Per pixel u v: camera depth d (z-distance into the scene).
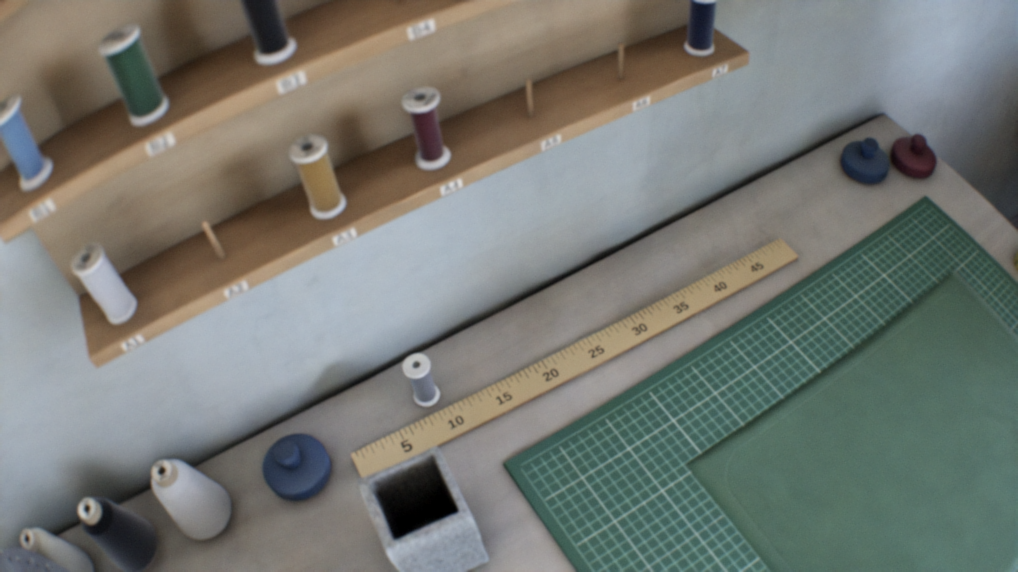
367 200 0.513
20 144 0.342
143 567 0.596
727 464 0.639
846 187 0.843
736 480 0.629
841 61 0.808
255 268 0.483
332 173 0.489
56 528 0.642
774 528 0.597
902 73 0.906
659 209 0.817
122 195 0.454
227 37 0.423
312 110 0.495
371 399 0.717
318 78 0.410
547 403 0.700
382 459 0.670
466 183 0.530
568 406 0.696
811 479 0.621
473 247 0.700
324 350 0.687
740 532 0.599
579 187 0.720
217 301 0.480
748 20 0.678
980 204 0.812
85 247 0.434
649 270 0.788
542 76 0.583
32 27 0.336
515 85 0.575
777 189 0.848
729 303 0.753
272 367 0.665
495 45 0.538
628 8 0.578
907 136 0.895
